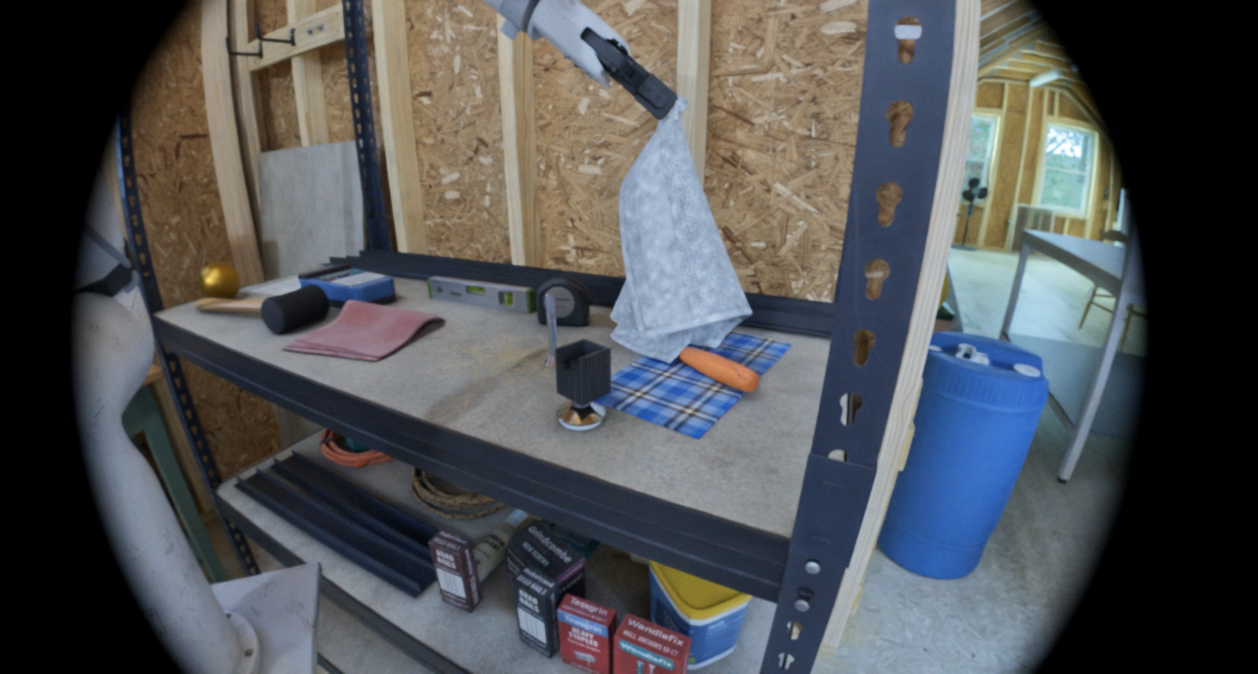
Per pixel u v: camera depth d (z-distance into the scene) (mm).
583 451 415
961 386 1090
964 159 665
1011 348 1199
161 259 1352
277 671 337
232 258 1570
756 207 909
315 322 749
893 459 863
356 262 1099
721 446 421
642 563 812
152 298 817
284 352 629
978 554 1228
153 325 800
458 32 1079
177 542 289
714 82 868
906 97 203
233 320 765
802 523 299
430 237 1336
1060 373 2013
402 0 1111
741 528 327
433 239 1333
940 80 194
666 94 504
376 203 1262
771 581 331
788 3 765
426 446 472
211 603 315
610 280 891
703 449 417
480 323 738
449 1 1062
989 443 1078
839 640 1116
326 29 1145
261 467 1050
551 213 1126
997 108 6003
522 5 462
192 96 1330
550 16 453
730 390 516
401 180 1229
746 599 593
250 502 932
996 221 6486
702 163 913
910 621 1147
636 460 402
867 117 214
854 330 249
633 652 553
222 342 666
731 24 819
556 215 1121
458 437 440
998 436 1066
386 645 1030
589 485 381
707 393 510
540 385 535
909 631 1119
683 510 345
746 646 659
